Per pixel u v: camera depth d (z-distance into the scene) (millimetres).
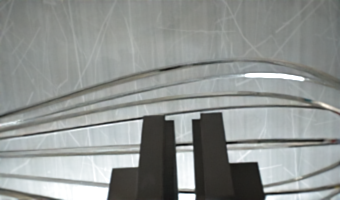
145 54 265
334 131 277
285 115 274
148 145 154
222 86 270
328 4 256
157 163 146
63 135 279
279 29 260
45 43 264
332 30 260
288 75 228
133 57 266
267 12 258
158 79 269
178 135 278
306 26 260
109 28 261
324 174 284
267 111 274
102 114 275
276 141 191
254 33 261
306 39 262
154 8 258
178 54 265
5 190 211
